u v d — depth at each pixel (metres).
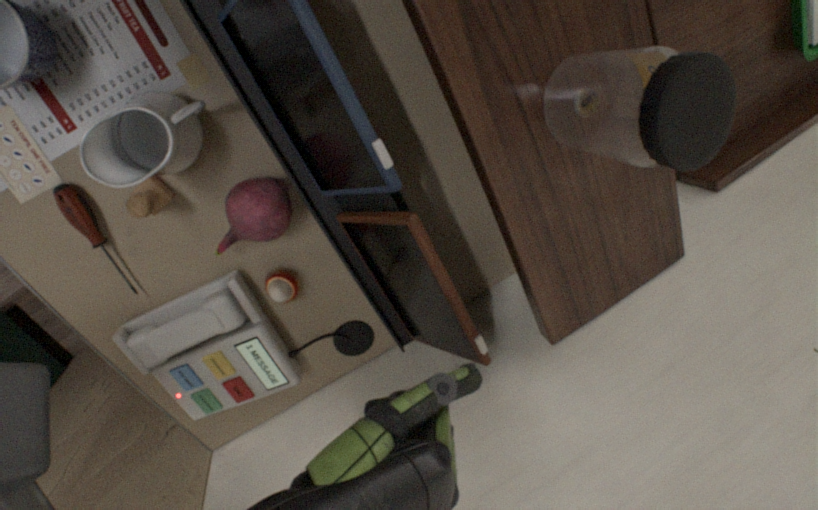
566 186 0.390
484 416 0.437
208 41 0.336
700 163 0.263
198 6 0.332
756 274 0.419
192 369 0.485
